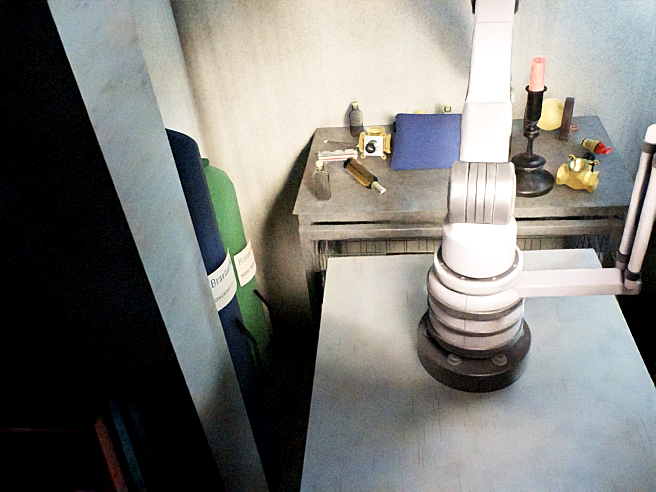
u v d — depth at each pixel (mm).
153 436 1288
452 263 969
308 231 1498
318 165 1470
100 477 1142
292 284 2273
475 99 924
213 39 1735
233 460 1451
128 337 1105
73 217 948
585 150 1595
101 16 873
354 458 978
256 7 1668
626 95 1714
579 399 1026
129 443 1178
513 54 1676
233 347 1591
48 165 893
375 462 968
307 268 1568
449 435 995
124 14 942
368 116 1831
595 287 964
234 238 1701
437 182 1539
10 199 939
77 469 1139
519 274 976
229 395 1428
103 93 876
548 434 979
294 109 1842
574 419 996
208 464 1332
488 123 908
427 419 1023
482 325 989
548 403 1026
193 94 1845
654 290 2121
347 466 967
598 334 1137
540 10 1600
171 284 1105
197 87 1830
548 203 1420
